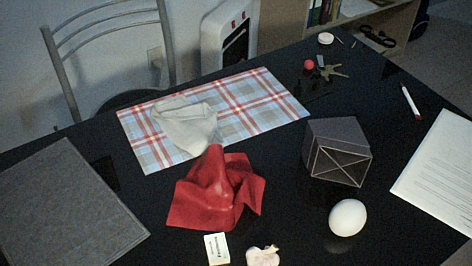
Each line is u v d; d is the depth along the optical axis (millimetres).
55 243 712
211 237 717
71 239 719
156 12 1739
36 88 1640
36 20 1464
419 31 2520
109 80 1825
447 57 2480
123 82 1876
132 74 1876
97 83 1798
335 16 1906
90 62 1711
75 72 1700
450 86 2268
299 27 1827
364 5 2043
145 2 1678
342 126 800
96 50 1692
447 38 2645
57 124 1812
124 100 1430
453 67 2405
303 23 1791
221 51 1655
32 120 1723
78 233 729
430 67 2396
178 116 942
